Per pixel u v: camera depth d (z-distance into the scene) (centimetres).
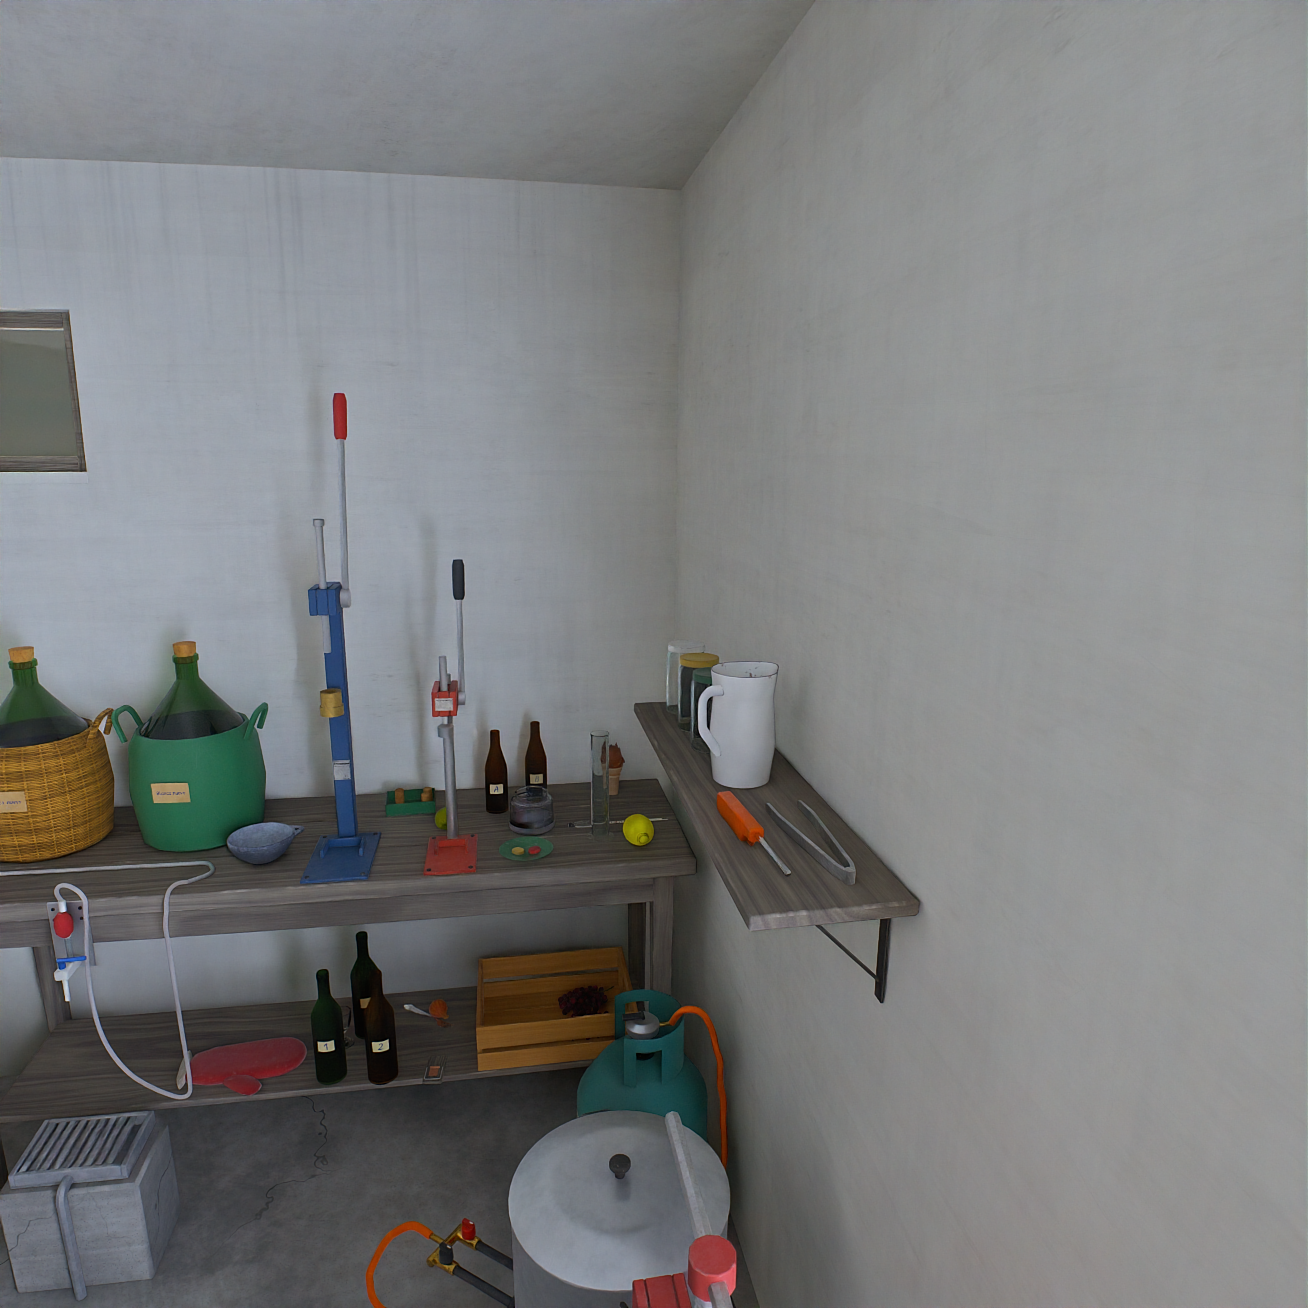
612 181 225.8
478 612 247.1
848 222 123.7
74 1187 181.6
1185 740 64.7
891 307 111.2
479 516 241.6
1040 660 82.4
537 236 228.9
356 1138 231.7
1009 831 88.3
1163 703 66.9
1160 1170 67.8
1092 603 74.8
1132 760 70.4
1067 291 76.6
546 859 211.6
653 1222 125.2
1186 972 65.0
